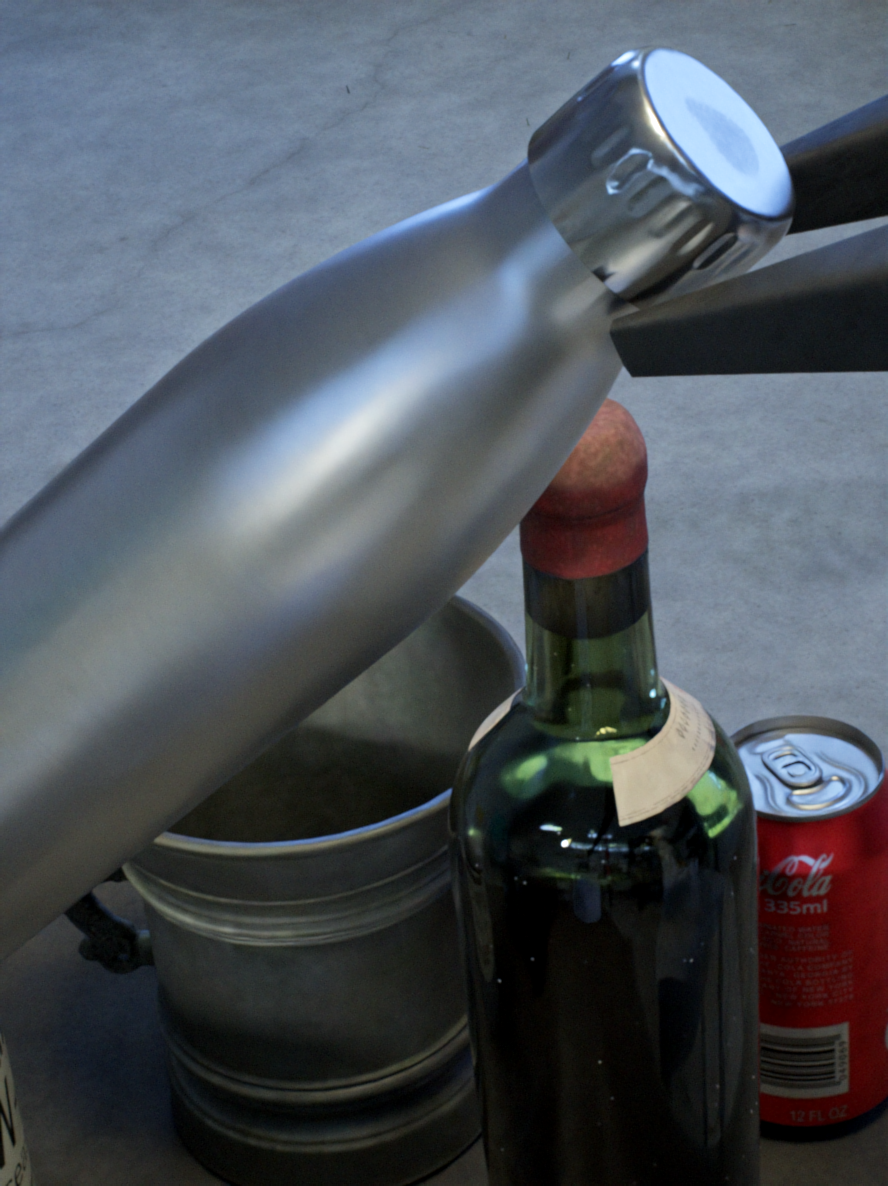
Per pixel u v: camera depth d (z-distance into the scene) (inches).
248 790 37.63
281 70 141.18
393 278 22.42
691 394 114.16
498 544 23.61
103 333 121.51
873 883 34.96
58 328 122.13
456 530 22.93
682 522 106.95
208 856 33.02
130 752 24.27
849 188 22.71
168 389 23.61
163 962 35.98
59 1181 37.38
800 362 21.00
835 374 114.59
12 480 112.68
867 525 105.92
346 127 135.59
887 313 20.33
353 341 22.43
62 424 115.80
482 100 136.87
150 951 37.18
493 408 22.30
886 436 110.67
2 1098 33.84
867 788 35.01
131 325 121.88
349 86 139.16
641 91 21.37
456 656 36.38
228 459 22.88
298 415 22.59
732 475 109.26
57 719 24.20
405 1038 35.74
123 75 142.04
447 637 36.51
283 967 34.71
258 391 22.79
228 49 143.61
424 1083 36.21
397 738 37.12
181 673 23.69
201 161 133.83
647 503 108.14
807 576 103.59
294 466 22.64
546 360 22.19
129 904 41.69
